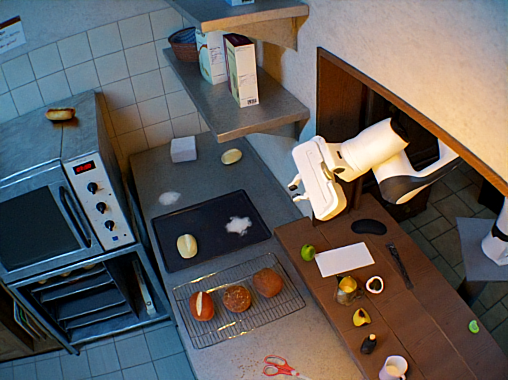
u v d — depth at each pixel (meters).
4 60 1.391
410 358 0.969
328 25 0.882
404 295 1.143
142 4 1.540
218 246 1.472
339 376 1.033
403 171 0.840
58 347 1.874
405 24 0.627
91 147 1.254
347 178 0.864
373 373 0.953
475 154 0.575
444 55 0.566
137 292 2.142
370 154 0.814
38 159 1.236
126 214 1.522
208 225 1.560
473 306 2.007
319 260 1.289
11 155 1.283
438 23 0.546
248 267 1.390
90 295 1.911
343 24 0.821
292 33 1.067
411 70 0.666
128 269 2.277
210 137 2.051
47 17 1.375
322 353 1.103
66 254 1.447
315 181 0.910
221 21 0.867
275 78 1.327
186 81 1.369
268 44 1.278
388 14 0.660
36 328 1.829
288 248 1.344
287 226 1.423
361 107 1.162
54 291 1.697
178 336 2.081
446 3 0.507
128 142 1.956
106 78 1.688
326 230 1.393
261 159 1.790
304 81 1.123
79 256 1.482
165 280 1.366
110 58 1.635
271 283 1.254
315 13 0.916
